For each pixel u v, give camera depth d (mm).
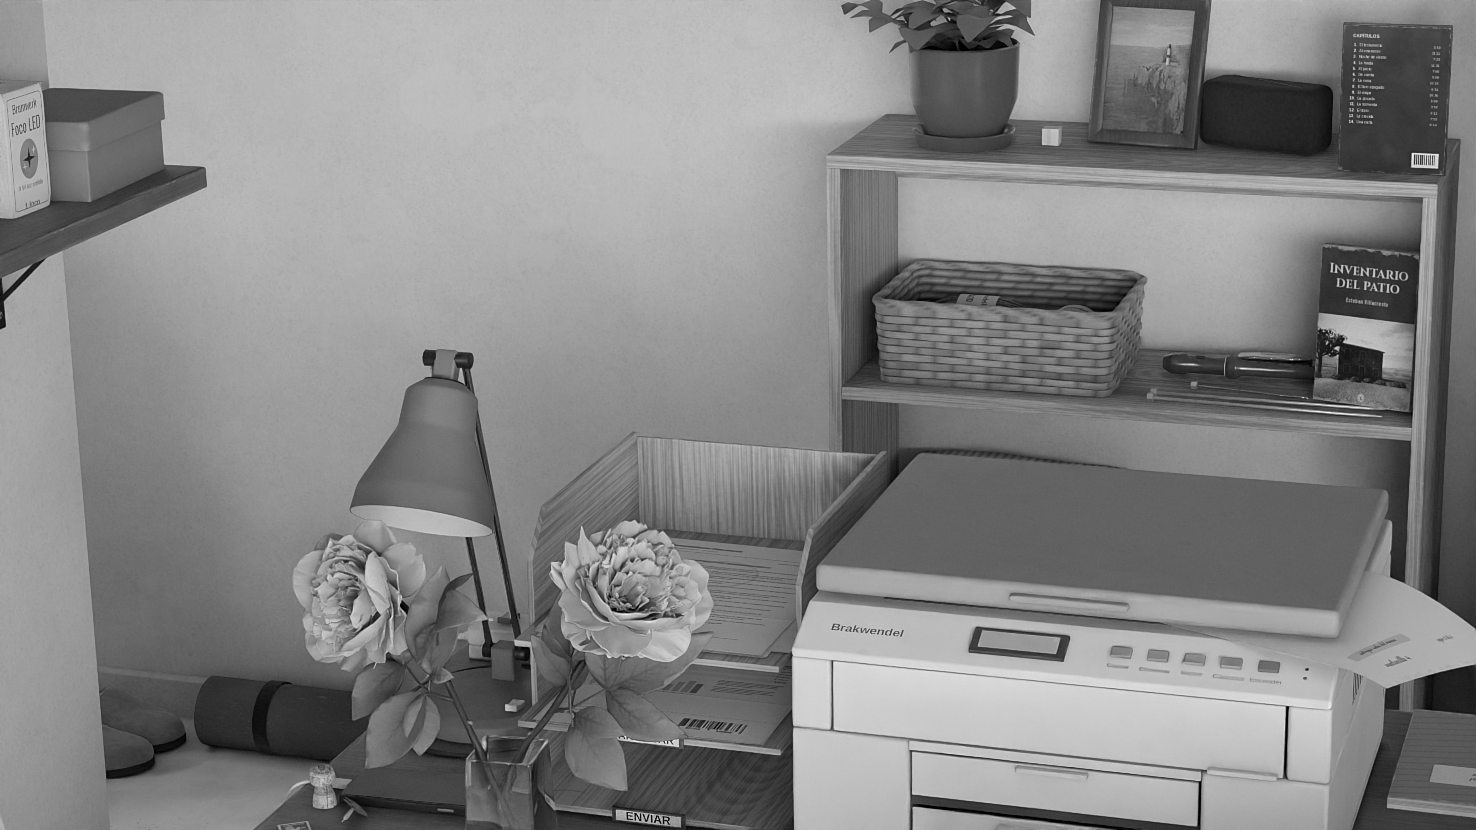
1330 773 2452
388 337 4712
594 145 4517
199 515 4908
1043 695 2507
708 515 3034
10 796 3239
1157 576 2560
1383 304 3990
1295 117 4004
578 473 4675
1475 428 4223
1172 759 2487
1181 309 4307
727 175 4464
